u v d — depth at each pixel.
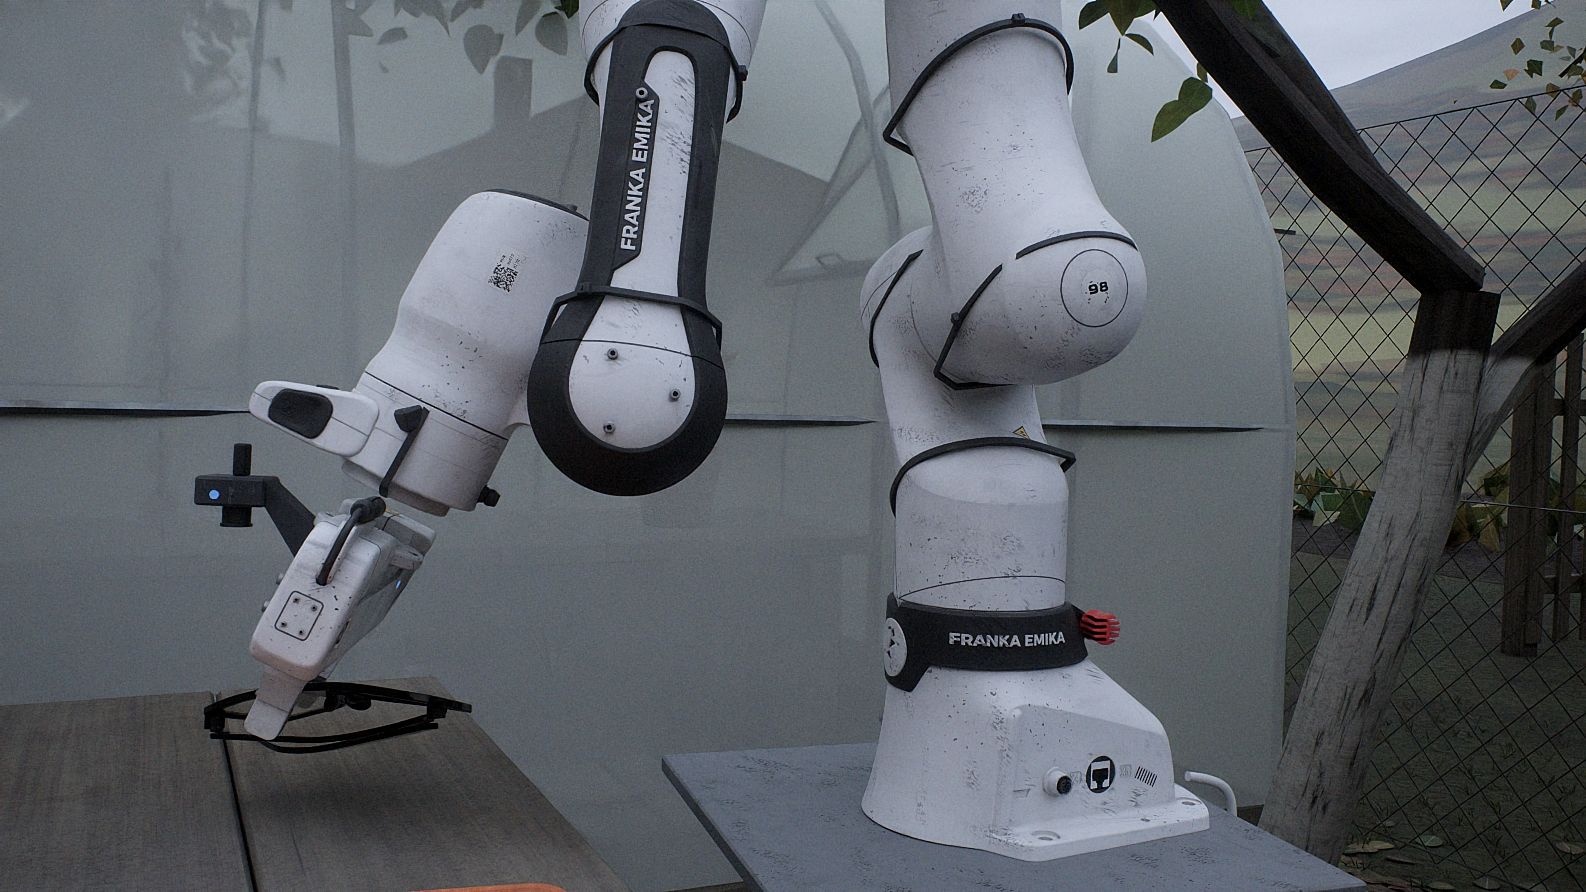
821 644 2.254
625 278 0.655
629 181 0.662
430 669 1.961
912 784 0.815
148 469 1.786
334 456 1.881
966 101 0.784
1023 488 0.805
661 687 2.141
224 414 1.817
